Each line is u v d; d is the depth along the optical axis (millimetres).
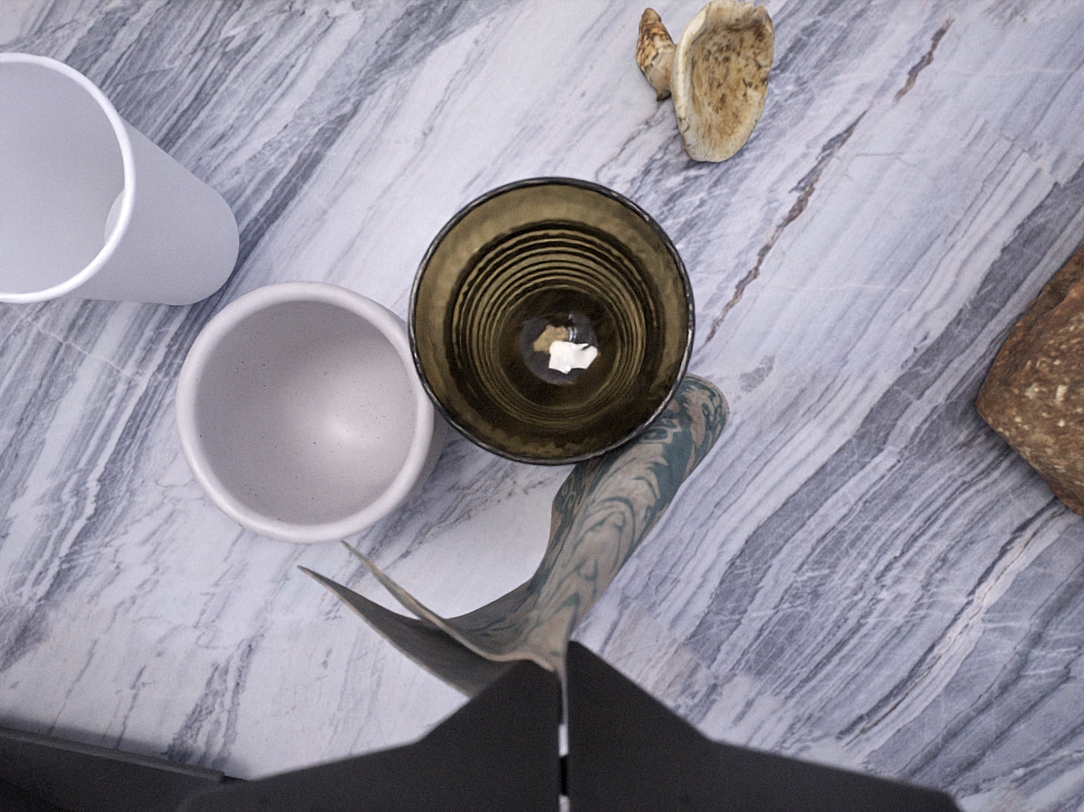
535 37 300
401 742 318
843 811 65
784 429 302
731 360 302
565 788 98
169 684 323
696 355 302
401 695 317
